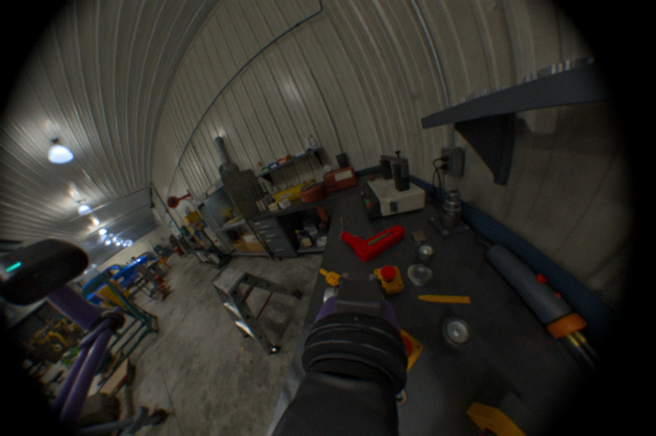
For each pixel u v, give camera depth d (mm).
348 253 451
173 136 2039
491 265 142
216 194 2049
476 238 202
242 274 758
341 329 52
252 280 800
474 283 146
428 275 228
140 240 5381
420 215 444
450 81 174
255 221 1629
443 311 150
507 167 113
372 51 452
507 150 99
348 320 54
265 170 1631
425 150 498
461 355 72
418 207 464
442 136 338
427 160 517
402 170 426
